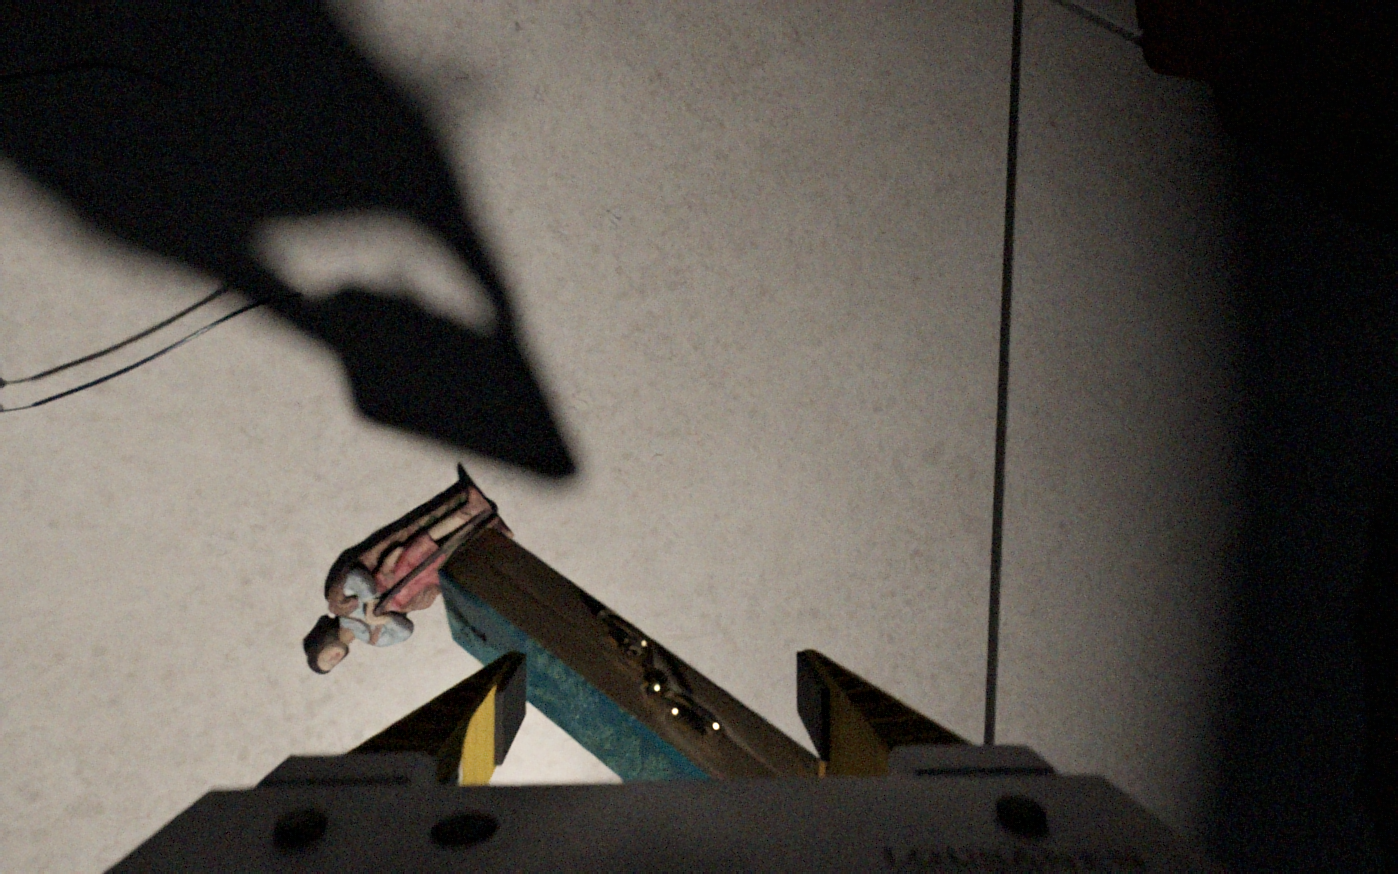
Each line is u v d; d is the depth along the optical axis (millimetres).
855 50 580
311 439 400
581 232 474
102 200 376
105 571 359
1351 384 784
